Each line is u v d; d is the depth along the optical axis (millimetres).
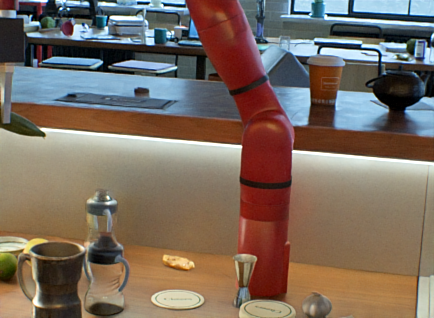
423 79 2213
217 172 2037
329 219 2010
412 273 1998
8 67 1715
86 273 1754
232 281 1916
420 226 1975
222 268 1988
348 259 2019
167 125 2015
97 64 7507
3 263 1844
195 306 1772
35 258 1600
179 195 2065
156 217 2085
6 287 1827
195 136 2008
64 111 2054
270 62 5457
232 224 2054
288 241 2037
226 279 1925
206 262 2019
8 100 1735
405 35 8290
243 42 1771
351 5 8505
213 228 2064
